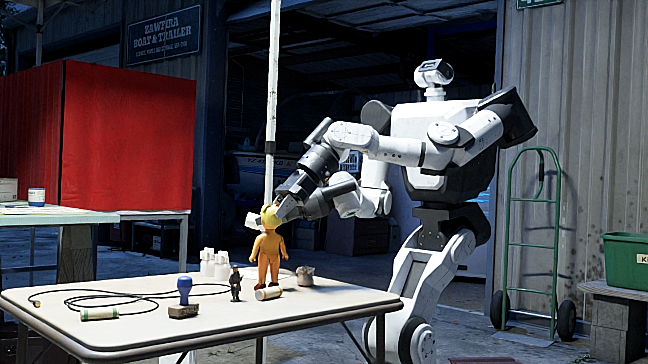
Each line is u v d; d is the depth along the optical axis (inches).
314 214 65.69
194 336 41.37
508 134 65.40
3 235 332.44
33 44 429.44
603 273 155.74
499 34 177.27
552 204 166.64
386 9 312.11
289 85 650.43
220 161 284.72
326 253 310.16
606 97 157.11
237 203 428.53
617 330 135.27
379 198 74.69
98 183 139.85
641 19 151.89
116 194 143.31
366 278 237.36
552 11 167.65
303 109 666.43
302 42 512.85
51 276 214.62
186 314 45.16
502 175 177.19
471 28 383.54
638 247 133.20
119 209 144.12
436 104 68.74
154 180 149.83
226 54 289.08
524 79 171.71
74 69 134.91
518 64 174.42
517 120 64.57
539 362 133.86
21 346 52.37
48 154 138.25
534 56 171.11
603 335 137.29
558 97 166.10
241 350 133.95
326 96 692.36
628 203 153.13
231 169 333.55
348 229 302.07
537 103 169.99
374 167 76.25
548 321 165.52
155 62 313.53
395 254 317.45
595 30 159.52
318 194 65.56
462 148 59.86
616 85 155.19
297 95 516.22
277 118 638.89
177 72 296.76
